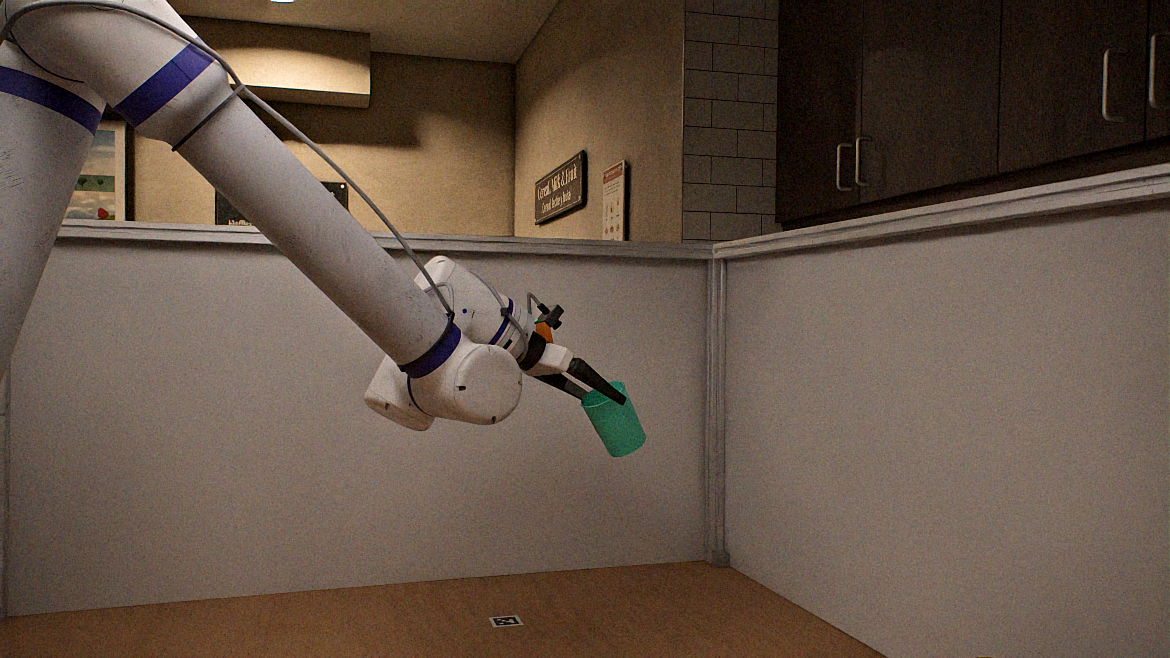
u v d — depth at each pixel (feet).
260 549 5.325
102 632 4.705
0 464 4.850
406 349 3.574
